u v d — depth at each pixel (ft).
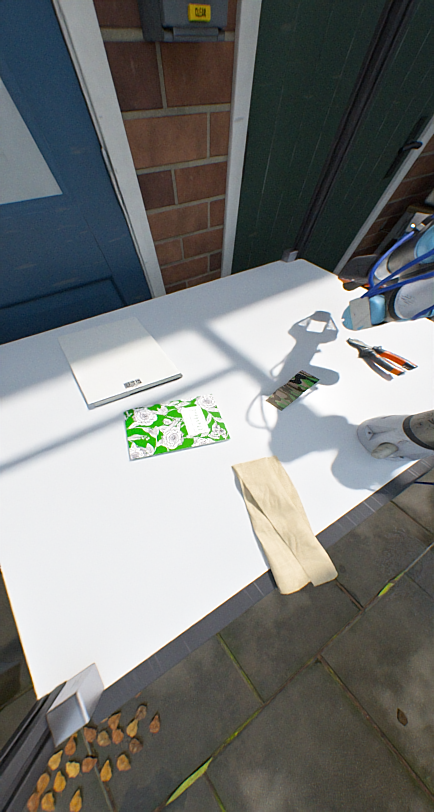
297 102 1.548
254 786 2.096
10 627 2.666
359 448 1.271
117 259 1.868
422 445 1.006
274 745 2.219
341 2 1.249
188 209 1.801
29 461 1.229
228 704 2.356
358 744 2.223
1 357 1.636
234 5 1.083
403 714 2.315
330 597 2.812
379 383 1.515
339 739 2.238
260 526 1.041
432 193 2.884
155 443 1.244
